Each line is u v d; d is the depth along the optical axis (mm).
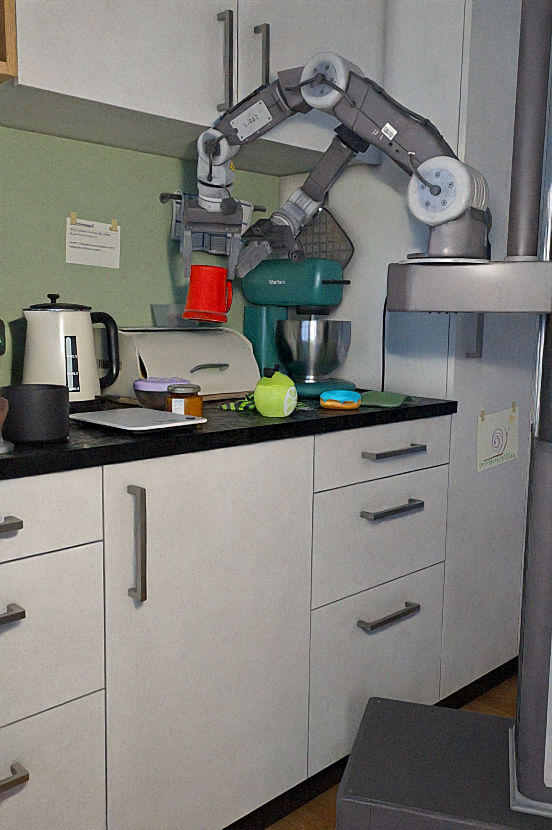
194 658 1439
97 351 1825
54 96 1467
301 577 1621
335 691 1741
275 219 1720
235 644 1509
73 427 1418
